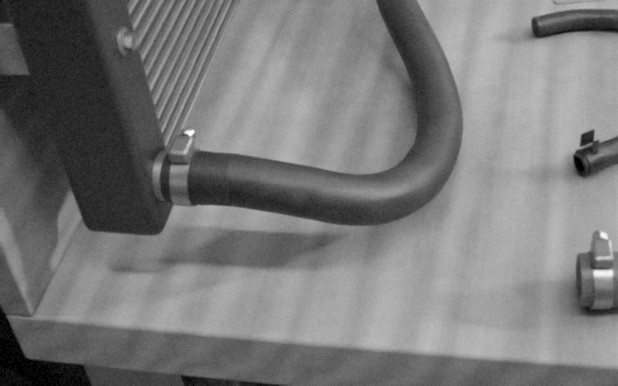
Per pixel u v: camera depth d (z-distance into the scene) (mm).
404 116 650
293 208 508
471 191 592
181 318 540
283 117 660
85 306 552
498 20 720
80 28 450
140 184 507
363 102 664
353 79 684
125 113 481
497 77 671
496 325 517
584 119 631
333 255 564
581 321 513
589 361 494
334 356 522
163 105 546
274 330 528
